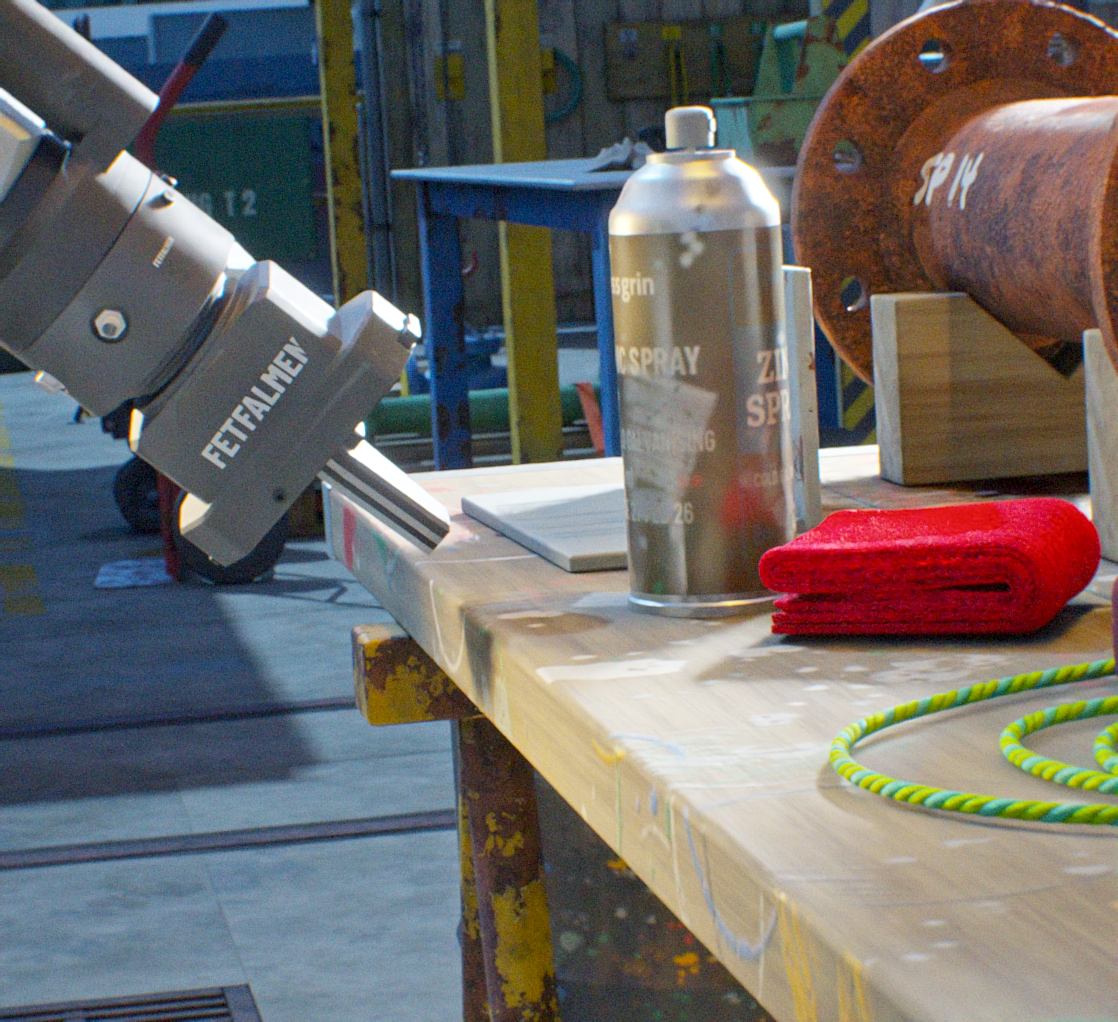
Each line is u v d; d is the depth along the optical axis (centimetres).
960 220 154.6
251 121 1356.3
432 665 146.5
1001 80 164.4
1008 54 164.4
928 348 157.1
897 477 158.6
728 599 122.0
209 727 529.4
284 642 612.0
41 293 122.3
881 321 159.1
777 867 81.6
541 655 115.6
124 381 124.0
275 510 127.9
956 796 85.4
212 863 430.8
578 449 784.5
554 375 721.9
